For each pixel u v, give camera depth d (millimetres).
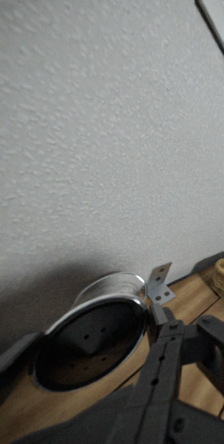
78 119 105
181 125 165
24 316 140
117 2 94
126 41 105
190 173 209
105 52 100
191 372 166
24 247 117
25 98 86
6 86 80
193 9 124
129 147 138
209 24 138
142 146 146
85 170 122
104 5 91
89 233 148
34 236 118
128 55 109
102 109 112
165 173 179
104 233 159
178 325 78
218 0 128
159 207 198
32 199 108
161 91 135
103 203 144
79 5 85
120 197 153
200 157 209
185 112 161
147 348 178
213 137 209
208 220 310
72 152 111
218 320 81
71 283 159
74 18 85
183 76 143
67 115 101
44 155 102
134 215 176
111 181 140
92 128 113
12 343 144
